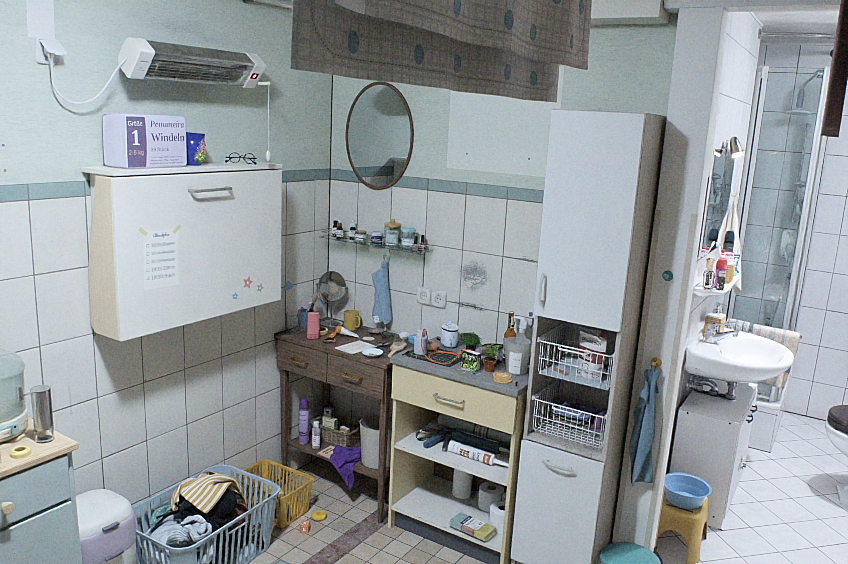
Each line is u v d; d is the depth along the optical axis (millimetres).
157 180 2424
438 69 610
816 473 3885
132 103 2497
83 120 2349
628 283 2451
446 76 623
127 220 2348
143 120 2363
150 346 2741
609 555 2697
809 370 4642
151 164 2421
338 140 3432
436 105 3104
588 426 2767
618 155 2362
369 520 3230
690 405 3349
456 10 559
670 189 2509
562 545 2730
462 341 3235
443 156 3128
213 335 3014
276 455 3499
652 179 2502
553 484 2707
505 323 3098
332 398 3741
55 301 2370
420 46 585
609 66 2666
